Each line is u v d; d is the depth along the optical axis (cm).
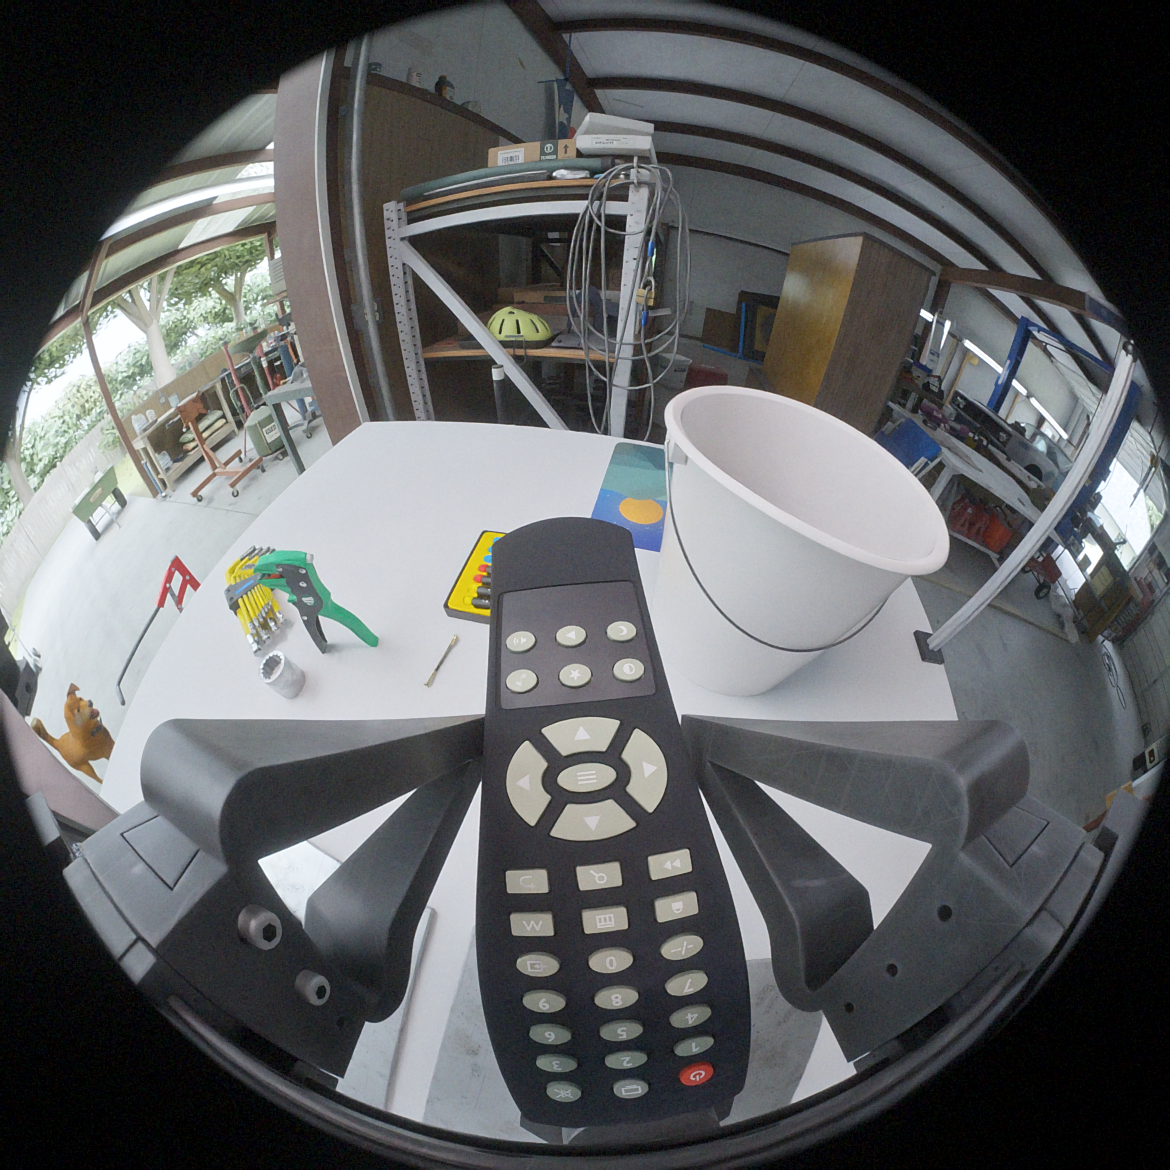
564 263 236.7
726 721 7.1
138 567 143.9
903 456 154.4
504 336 103.7
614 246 136.7
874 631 45.2
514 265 167.3
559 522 11.7
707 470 20.6
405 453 70.4
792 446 36.0
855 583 19.4
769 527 20.0
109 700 74.8
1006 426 234.6
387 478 63.9
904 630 45.4
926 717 35.4
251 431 195.2
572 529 11.5
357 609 43.5
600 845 6.1
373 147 38.7
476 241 122.3
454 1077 9.2
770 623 25.7
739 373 411.1
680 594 32.5
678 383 323.6
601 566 10.5
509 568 10.5
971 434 146.3
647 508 59.3
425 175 67.3
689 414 30.4
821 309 112.1
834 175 176.2
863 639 44.2
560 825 6.2
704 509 24.3
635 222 66.3
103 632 99.3
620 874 5.6
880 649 43.0
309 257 56.2
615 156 52.4
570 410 176.0
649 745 7.3
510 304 118.1
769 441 36.7
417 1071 9.0
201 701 30.6
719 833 28.8
